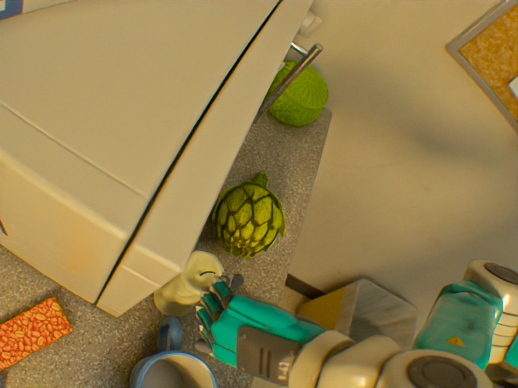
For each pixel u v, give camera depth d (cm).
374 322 152.0
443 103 66.8
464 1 48.3
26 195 17.0
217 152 21.3
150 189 18.1
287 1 32.5
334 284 146.4
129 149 18.3
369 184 93.7
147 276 19.9
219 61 24.1
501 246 94.4
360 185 95.2
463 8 49.5
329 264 134.1
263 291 49.6
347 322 117.2
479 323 19.5
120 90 19.3
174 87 21.3
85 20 19.9
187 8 24.8
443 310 21.5
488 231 91.5
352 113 77.6
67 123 17.0
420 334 18.6
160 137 19.5
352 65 68.0
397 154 82.4
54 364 32.7
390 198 95.3
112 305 32.0
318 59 69.5
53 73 17.5
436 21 53.8
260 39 27.6
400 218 100.4
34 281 35.2
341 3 58.0
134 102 19.5
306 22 44.4
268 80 26.0
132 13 22.0
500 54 51.8
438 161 79.3
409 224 101.2
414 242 107.2
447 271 114.1
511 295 24.0
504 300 24.3
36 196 16.5
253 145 58.9
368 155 85.9
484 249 98.3
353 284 126.8
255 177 54.1
